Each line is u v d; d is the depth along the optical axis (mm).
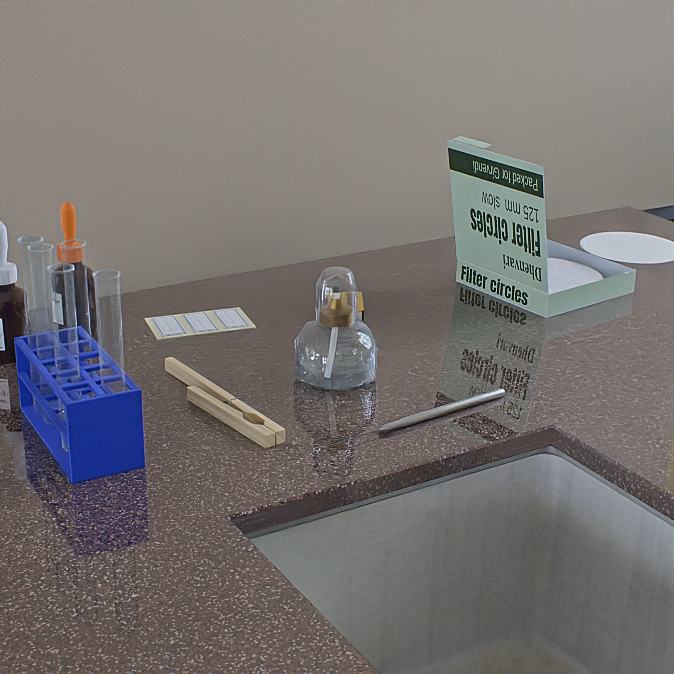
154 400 1018
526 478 998
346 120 1516
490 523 993
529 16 1605
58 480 886
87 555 792
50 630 715
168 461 917
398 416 997
